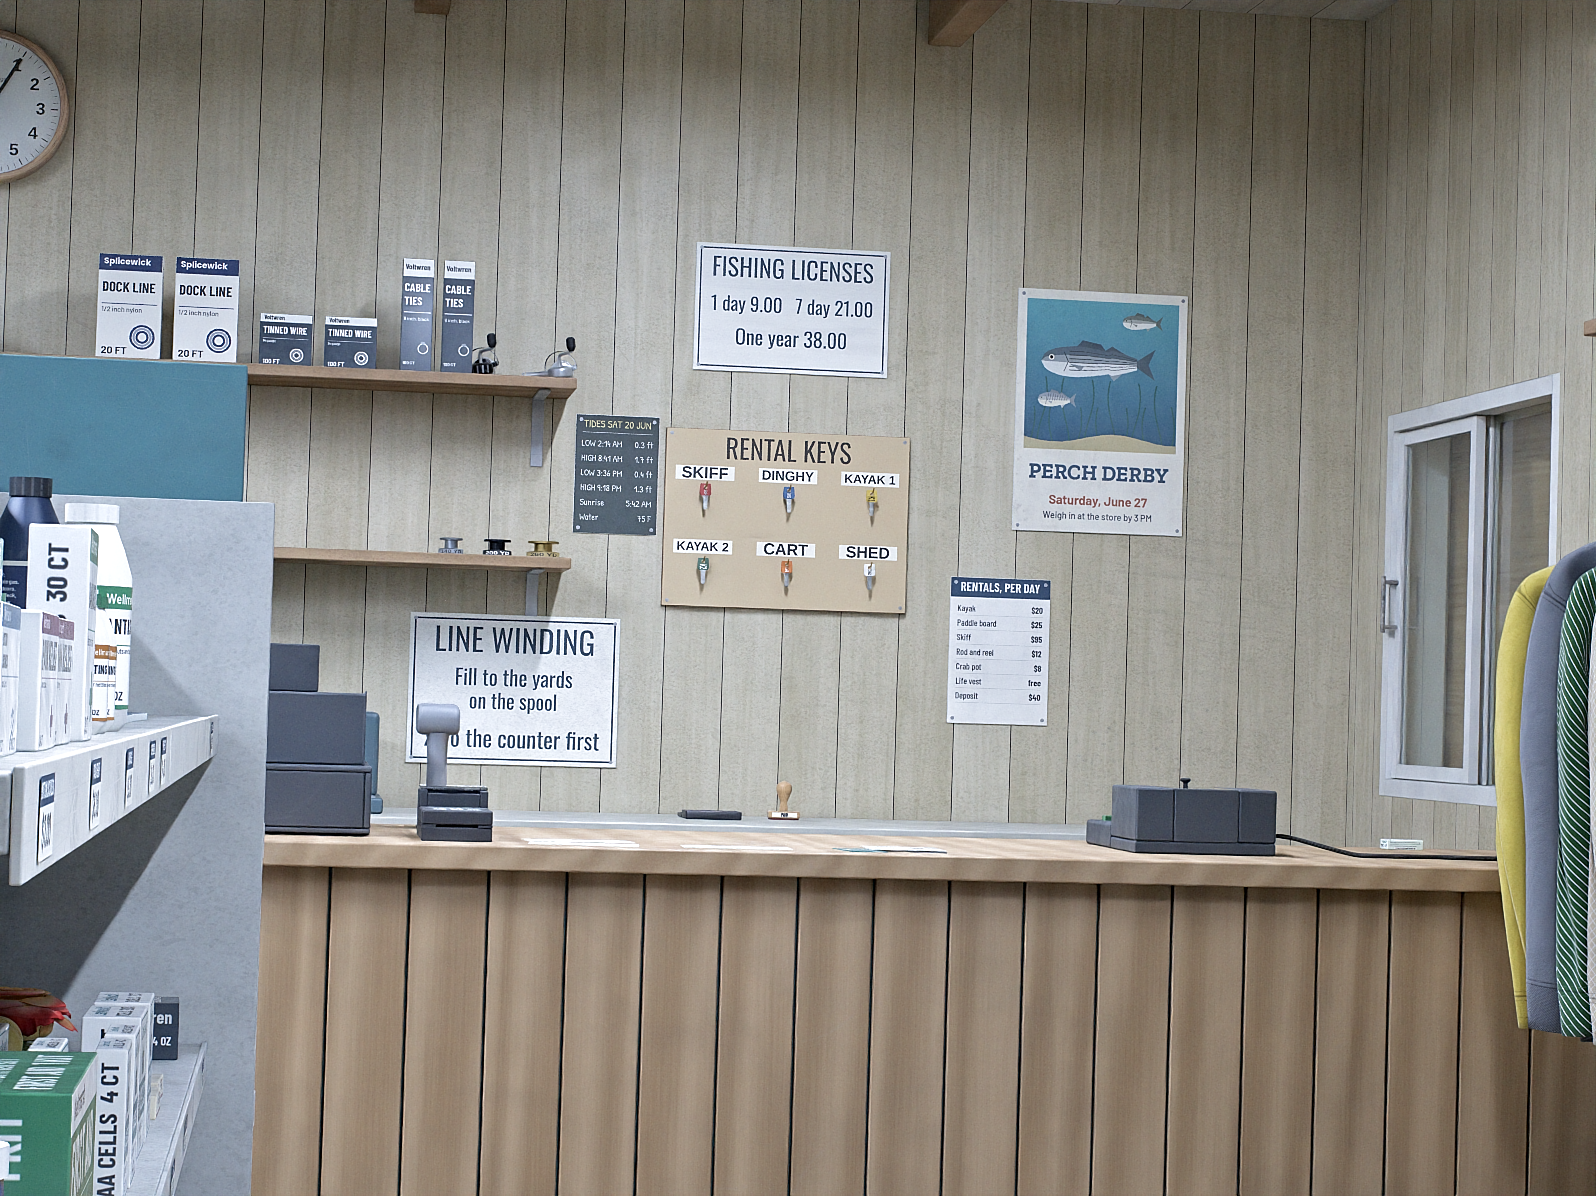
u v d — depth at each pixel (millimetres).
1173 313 6585
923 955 4547
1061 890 4581
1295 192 6638
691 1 6452
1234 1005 4616
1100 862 4534
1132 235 6581
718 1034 4501
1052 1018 4574
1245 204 6621
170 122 6284
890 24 6515
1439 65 6219
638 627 6399
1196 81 6612
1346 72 6663
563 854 4416
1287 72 6643
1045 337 6542
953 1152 4546
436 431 6348
